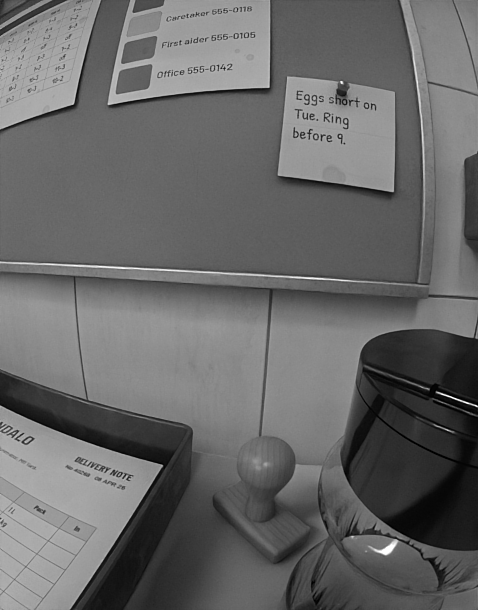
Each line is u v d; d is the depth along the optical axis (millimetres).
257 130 214
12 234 269
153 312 269
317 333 247
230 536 142
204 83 212
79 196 247
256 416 268
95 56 224
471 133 195
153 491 126
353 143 202
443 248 217
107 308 277
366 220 211
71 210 251
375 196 207
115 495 149
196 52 208
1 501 115
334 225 216
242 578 111
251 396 266
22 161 254
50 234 259
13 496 123
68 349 295
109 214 245
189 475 184
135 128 229
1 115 249
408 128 193
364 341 241
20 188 259
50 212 256
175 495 155
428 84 195
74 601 69
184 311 263
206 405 275
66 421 211
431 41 184
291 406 261
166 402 282
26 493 130
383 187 201
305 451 266
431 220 198
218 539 139
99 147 237
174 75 214
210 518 156
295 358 253
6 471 142
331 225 216
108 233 248
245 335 257
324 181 209
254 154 218
